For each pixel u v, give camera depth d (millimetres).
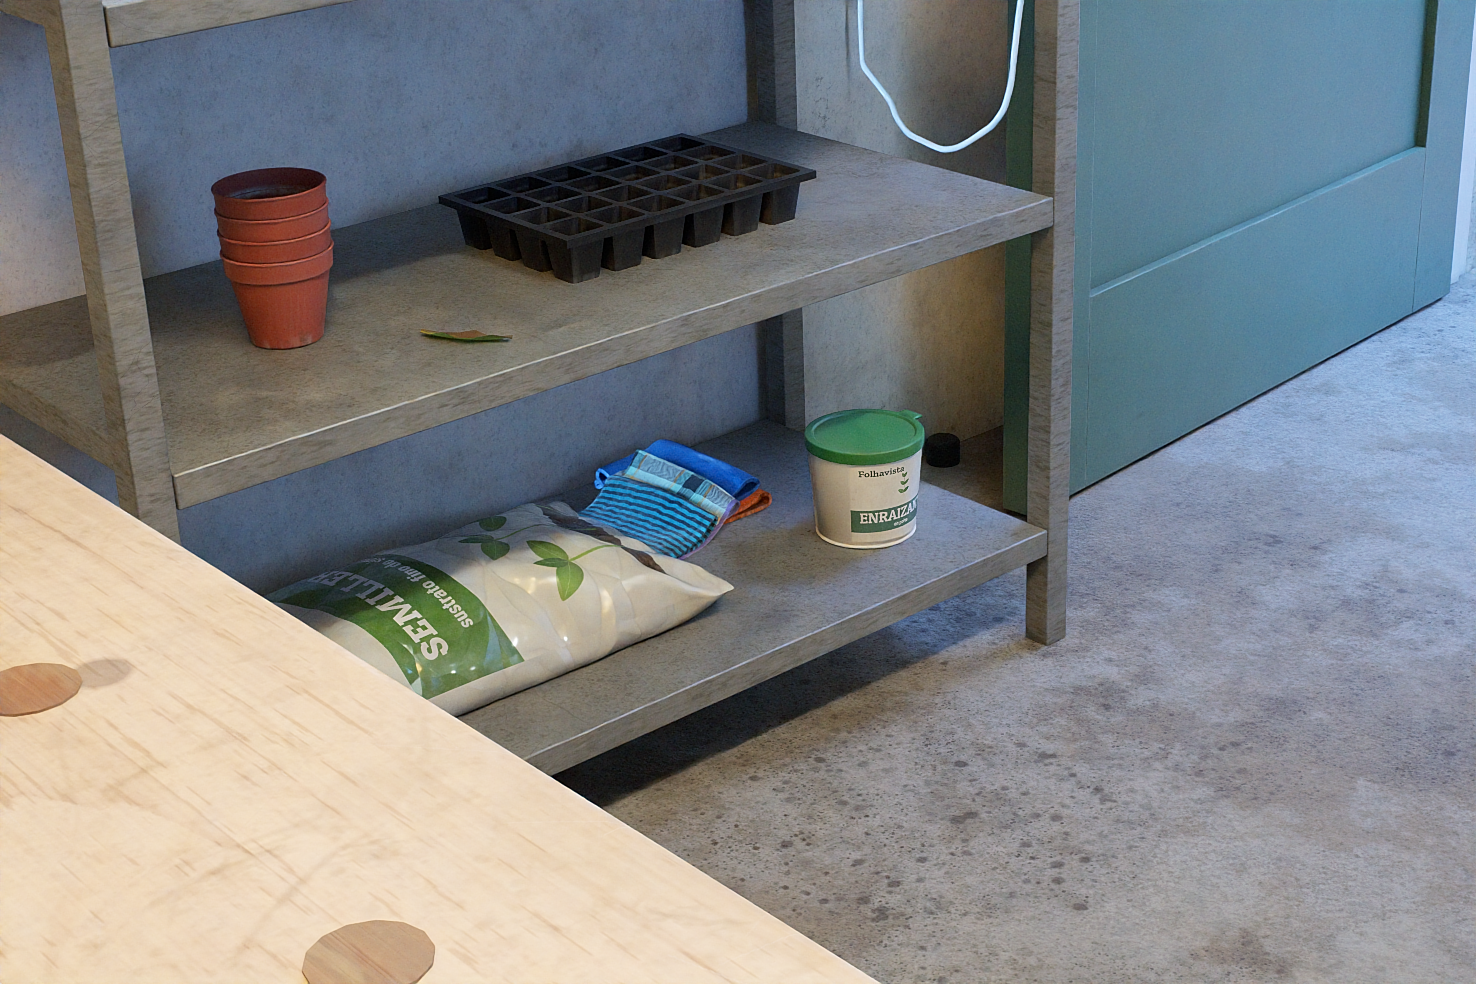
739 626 2145
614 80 2355
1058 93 2136
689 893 372
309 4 1608
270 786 408
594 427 2470
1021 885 1974
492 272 2033
